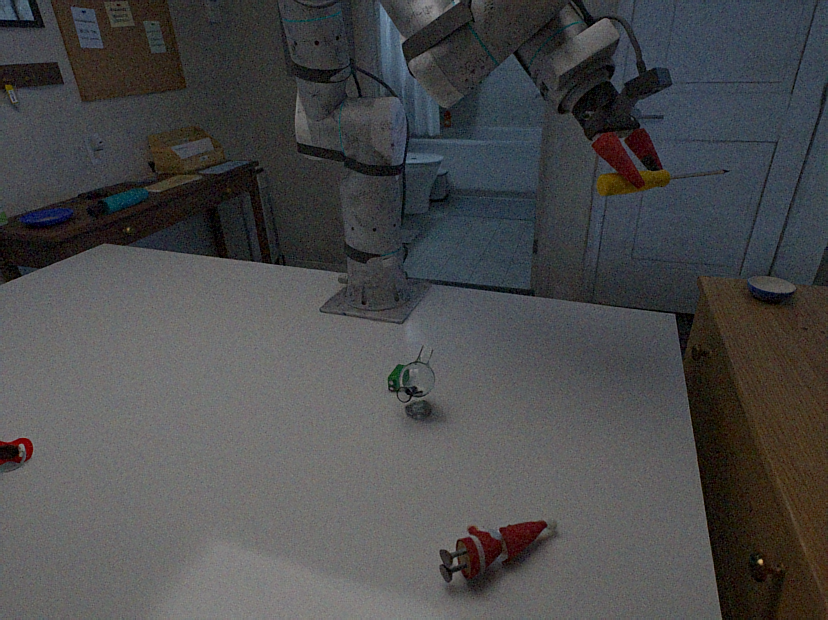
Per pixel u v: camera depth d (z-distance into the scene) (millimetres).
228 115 2707
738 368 832
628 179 671
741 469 776
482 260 3360
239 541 620
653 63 2179
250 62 2709
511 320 1083
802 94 2075
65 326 1118
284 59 2647
